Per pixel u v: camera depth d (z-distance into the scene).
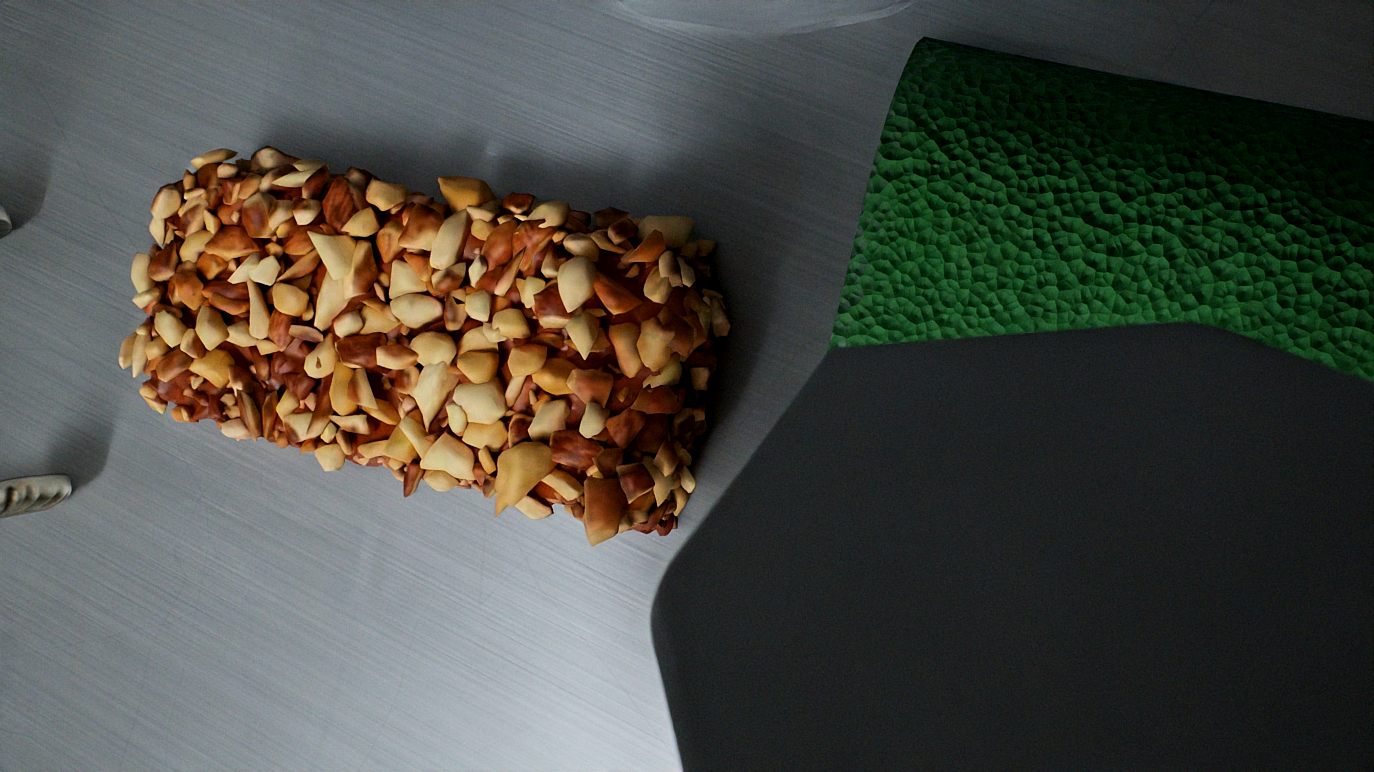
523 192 0.156
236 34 0.168
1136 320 0.120
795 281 0.147
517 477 0.136
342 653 0.164
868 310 0.130
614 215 0.144
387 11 0.161
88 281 0.174
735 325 0.149
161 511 0.171
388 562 0.162
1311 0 0.131
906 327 0.129
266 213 0.147
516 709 0.157
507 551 0.157
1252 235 0.115
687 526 0.150
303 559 0.165
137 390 0.172
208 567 0.169
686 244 0.139
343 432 0.147
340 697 0.164
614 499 0.135
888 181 0.125
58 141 0.176
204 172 0.152
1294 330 0.115
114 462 0.173
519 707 0.157
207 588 0.169
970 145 0.122
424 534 0.160
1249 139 0.117
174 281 0.150
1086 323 0.122
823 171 0.146
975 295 0.125
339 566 0.164
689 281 0.136
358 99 0.162
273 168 0.153
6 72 0.178
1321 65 0.131
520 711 0.157
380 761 0.162
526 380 0.141
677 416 0.140
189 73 0.170
